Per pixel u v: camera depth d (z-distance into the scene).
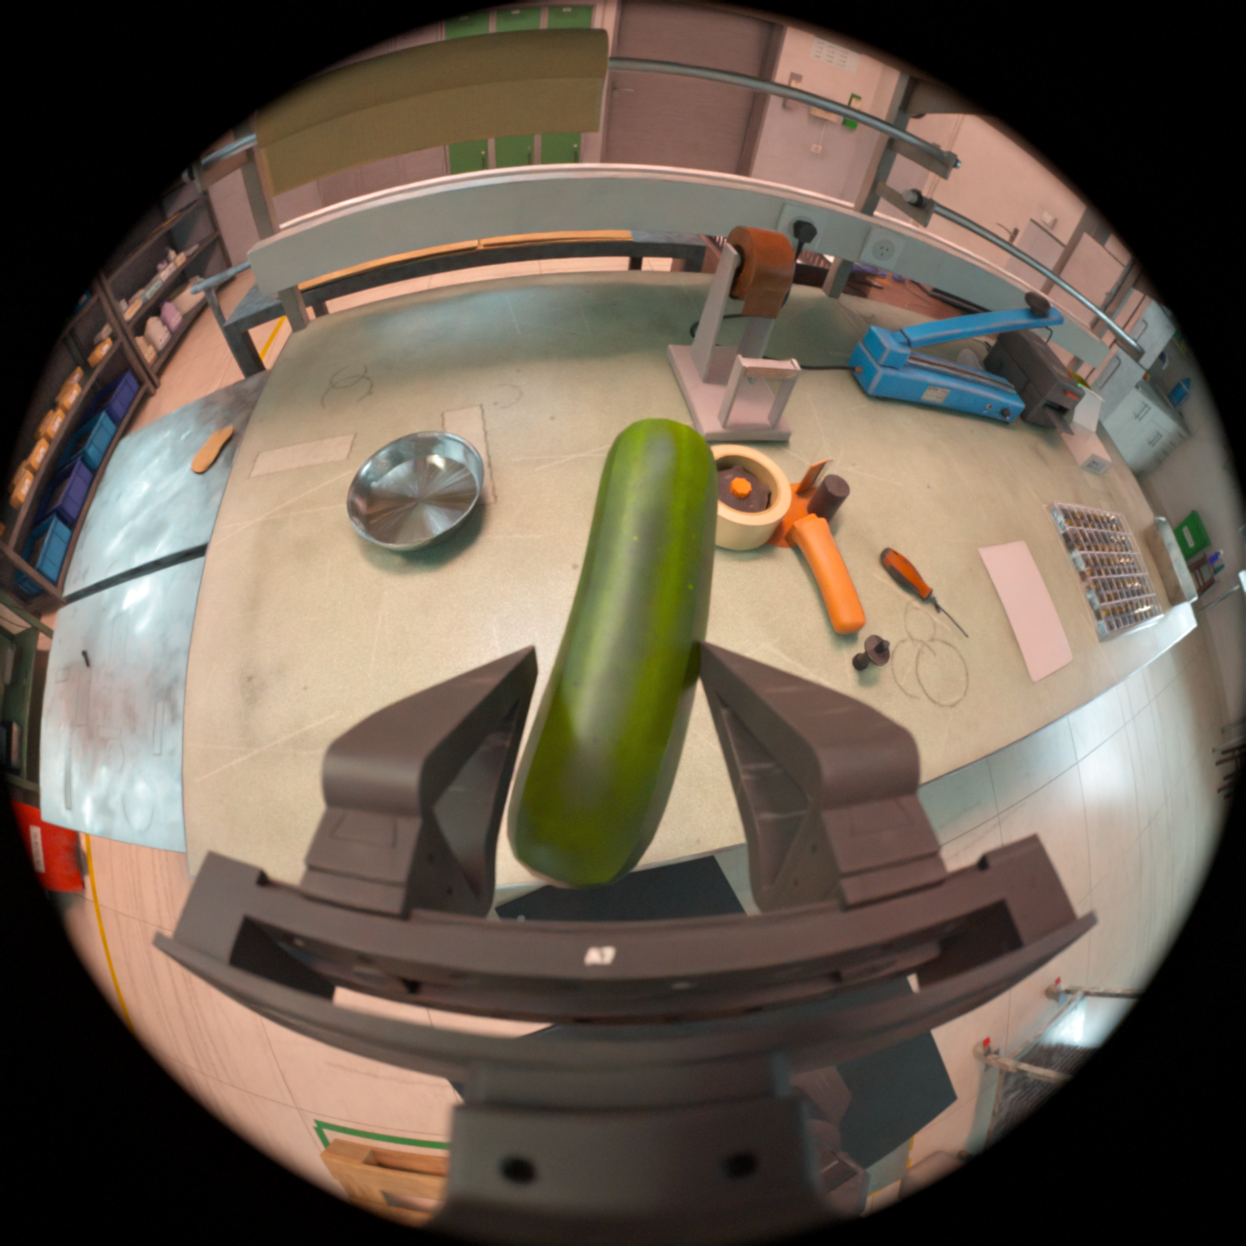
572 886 0.122
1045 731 1.335
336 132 0.240
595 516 0.150
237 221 1.779
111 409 1.322
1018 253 0.467
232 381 1.692
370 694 0.414
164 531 0.534
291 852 0.348
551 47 0.210
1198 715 1.466
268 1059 0.719
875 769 0.070
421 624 0.445
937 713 0.453
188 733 0.371
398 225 0.483
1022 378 0.671
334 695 0.410
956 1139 0.658
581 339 0.624
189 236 1.608
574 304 0.664
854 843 0.065
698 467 0.143
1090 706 1.395
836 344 0.693
